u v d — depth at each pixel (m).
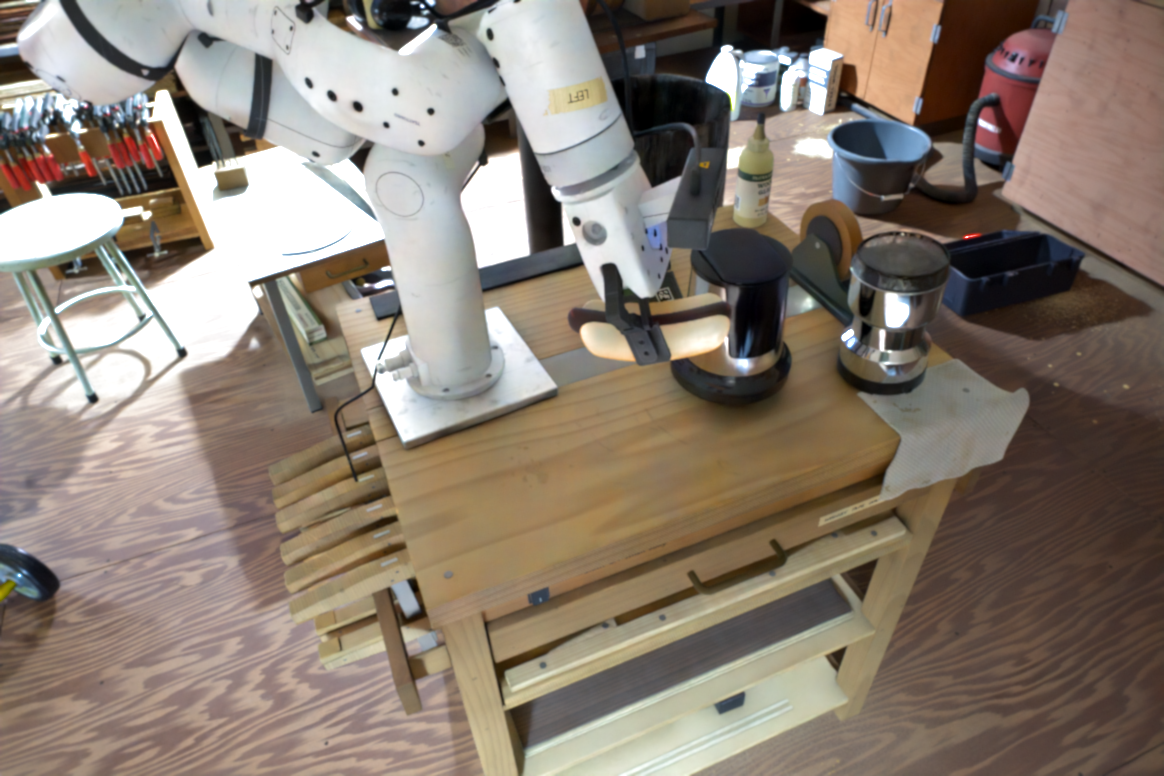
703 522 0.829
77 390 2.262
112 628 1.661
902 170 2.628
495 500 0.834
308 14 0.539
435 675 1.547
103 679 1.573
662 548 0.868
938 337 2.266
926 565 1.687
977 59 3.085
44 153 2.436
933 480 0.965
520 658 0.953
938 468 0.946
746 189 1.188
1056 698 1.456
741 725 1.360
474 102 0.564
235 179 2.154
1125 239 2.349
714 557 0.900
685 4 1.963
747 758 1.400
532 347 1.029
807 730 1.433
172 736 1.478
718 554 0.900
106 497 1.944
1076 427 1.973
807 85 3.476
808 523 0.936
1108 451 1.908
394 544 0.953
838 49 3.445
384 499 0.990
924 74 3.035
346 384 2.228
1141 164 2.241
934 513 1.052
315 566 0.935
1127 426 1.968
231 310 2.533
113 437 2.106
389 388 0.958
